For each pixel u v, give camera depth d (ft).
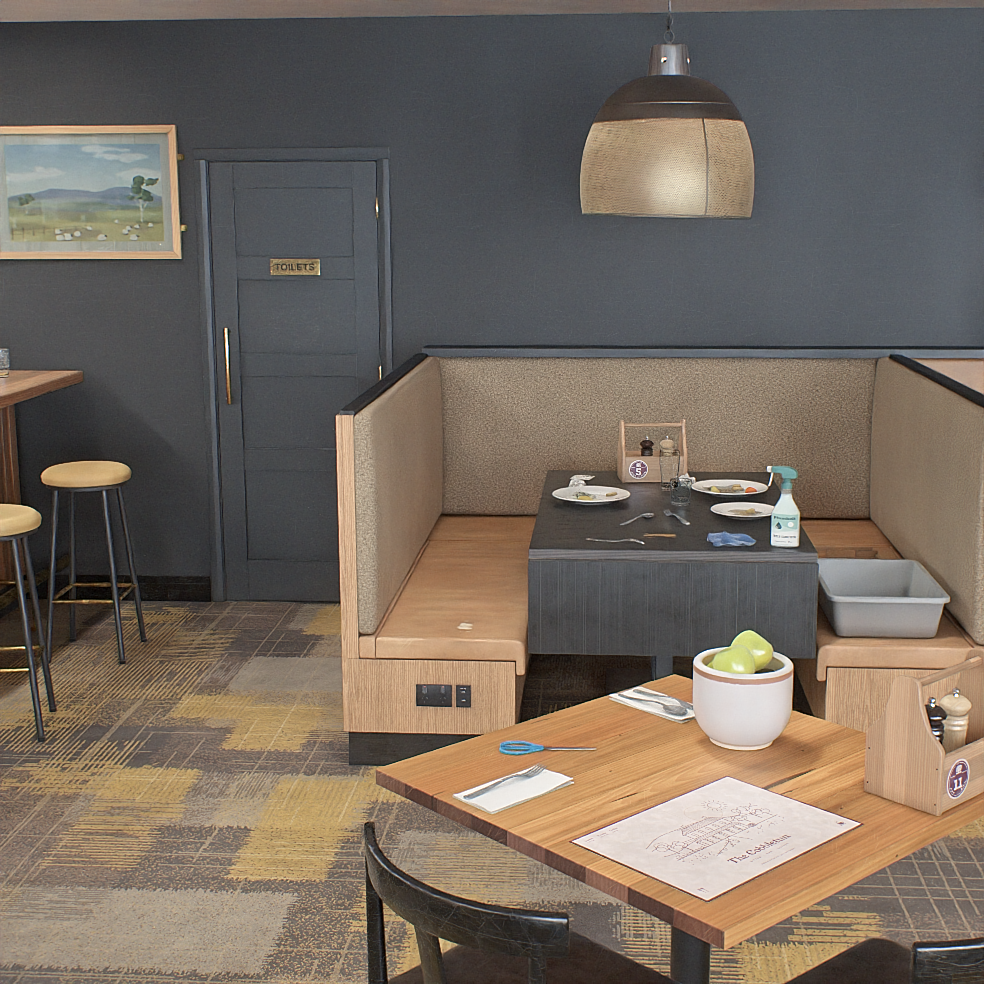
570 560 14.766
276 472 21.724
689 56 20.113
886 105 20.037
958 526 15.329
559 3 19.093
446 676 15.244
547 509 16.804
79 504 21.996
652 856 7.759
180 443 21.698
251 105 20.691
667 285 20.719
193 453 21.712
